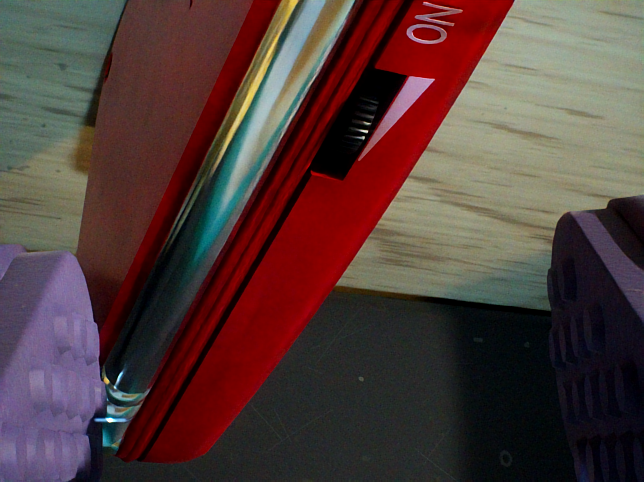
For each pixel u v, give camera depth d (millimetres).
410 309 270
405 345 264
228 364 161
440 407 257
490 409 259
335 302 268
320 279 149
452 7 117
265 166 129
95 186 199
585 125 235
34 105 234
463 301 277
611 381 78
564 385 93
